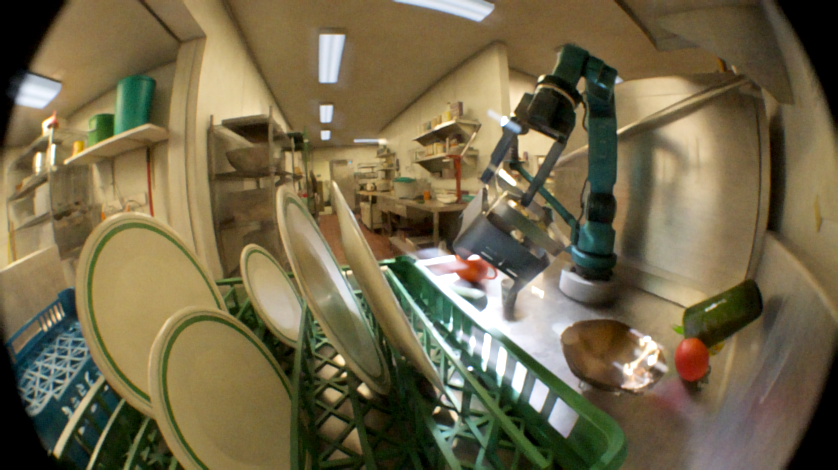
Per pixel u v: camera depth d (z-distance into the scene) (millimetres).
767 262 128
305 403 205
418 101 3895
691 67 1163
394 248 4208
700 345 180
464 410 212
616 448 93
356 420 157
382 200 4506
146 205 1001
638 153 453
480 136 2491
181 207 1012
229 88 1366
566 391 164
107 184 795
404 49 2173
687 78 273
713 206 289
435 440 142
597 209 450
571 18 1299
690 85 274
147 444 93
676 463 96
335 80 2724
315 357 320
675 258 393
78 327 183
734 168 223
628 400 208
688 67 1195
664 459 109
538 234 260
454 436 197
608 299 449
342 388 260
